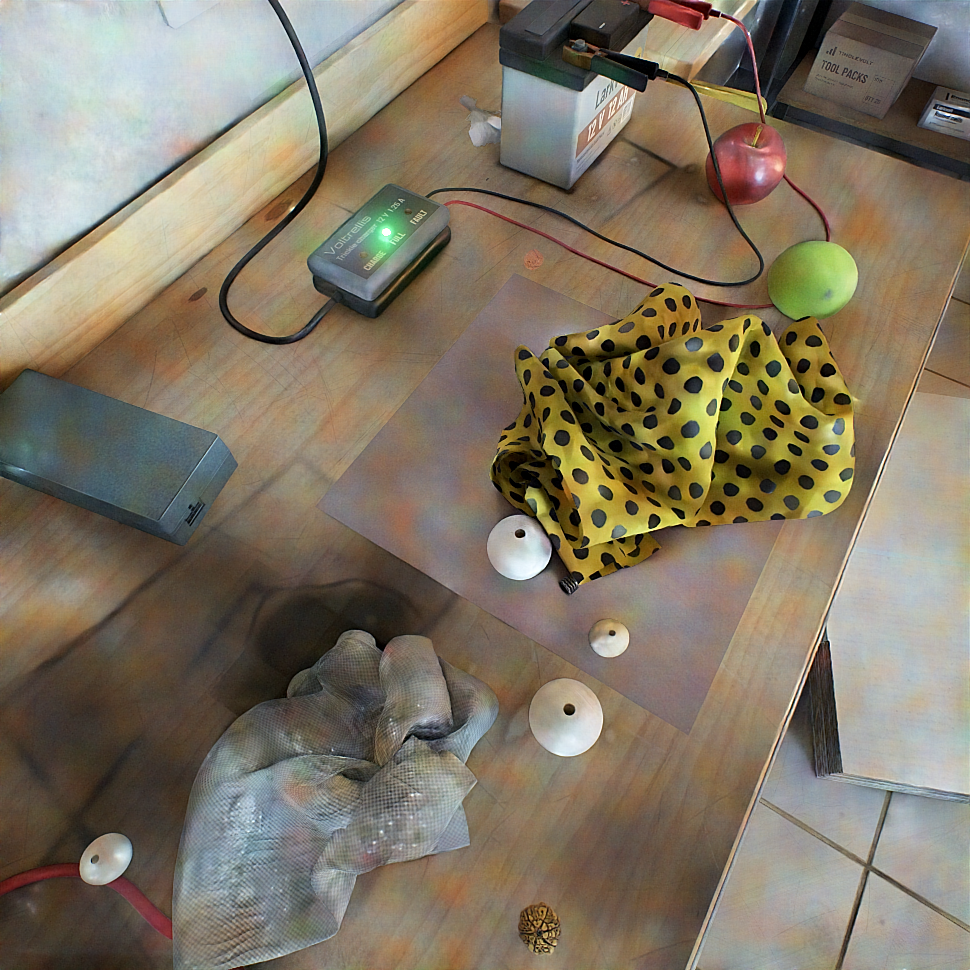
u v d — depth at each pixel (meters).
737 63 2.153
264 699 0.409
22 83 0.430
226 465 0.476
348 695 0.400
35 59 0.430
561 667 0.420
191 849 0.340
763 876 1.133
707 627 0.432
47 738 0.398
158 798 0.382
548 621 0.434
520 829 0.375
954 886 1.127
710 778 0.388
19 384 0.477
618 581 0.448
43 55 0.433
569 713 0.387
